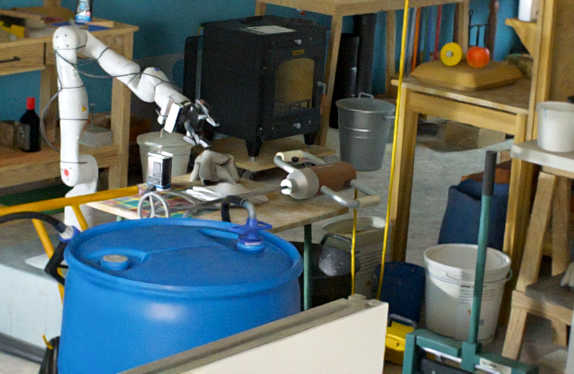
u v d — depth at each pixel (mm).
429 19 9091
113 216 6982
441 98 5986
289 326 1770
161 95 5116
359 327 1817
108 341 3346
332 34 7982
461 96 5873
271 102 7517
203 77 7685
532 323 5961
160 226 3682
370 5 8087
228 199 3653
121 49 6956
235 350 1678
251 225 3586
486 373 5452
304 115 7717
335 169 5217
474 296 4933
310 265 5119
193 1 8063
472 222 6103
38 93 7428
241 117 7560
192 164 7811
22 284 5273
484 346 5705
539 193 5462
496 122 5840
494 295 5659
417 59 9218
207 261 3434
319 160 5343
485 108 5864
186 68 7732
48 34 6649
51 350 3783
